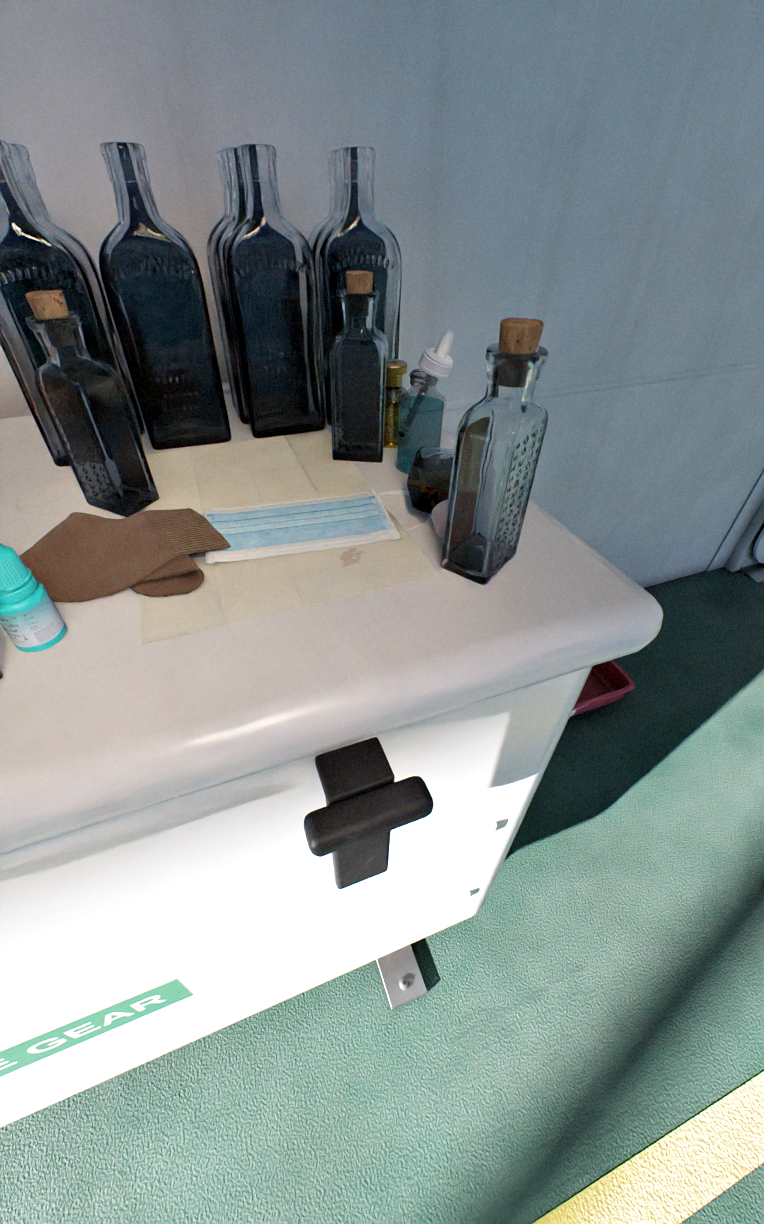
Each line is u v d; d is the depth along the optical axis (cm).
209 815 26.6
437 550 32.6
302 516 35.5
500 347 23.3
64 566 30.3
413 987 62.1
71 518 33.2
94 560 30.8
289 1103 54.7
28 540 33.6
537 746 36.2
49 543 31.1
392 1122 53.6
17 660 25.1
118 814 22.1
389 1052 57.9
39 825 20.4
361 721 24.1
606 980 63.1
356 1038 58.8
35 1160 51.5
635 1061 57.3
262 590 29.4
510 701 30.5
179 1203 49.3
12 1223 48.4
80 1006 36.6
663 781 84.1
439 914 56.0
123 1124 53.5
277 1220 48.5
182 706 22.9
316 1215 48.7
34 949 29.0
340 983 62.9
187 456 43.8
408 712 24.9
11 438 47.0
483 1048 58.1
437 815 37.7
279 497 38.1
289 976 49.2
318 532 33.9
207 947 37.0
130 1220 48.5
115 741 21.5
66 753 21.0
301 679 24.1
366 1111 54.2
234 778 23.6
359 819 21.3
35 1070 41.7
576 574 30.6
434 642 26.1
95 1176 50.7
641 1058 57.5
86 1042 41.8
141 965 35.2
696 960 64.7
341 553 32.3
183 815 25.7
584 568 31.1
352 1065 57.0
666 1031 59.3
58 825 20.8
